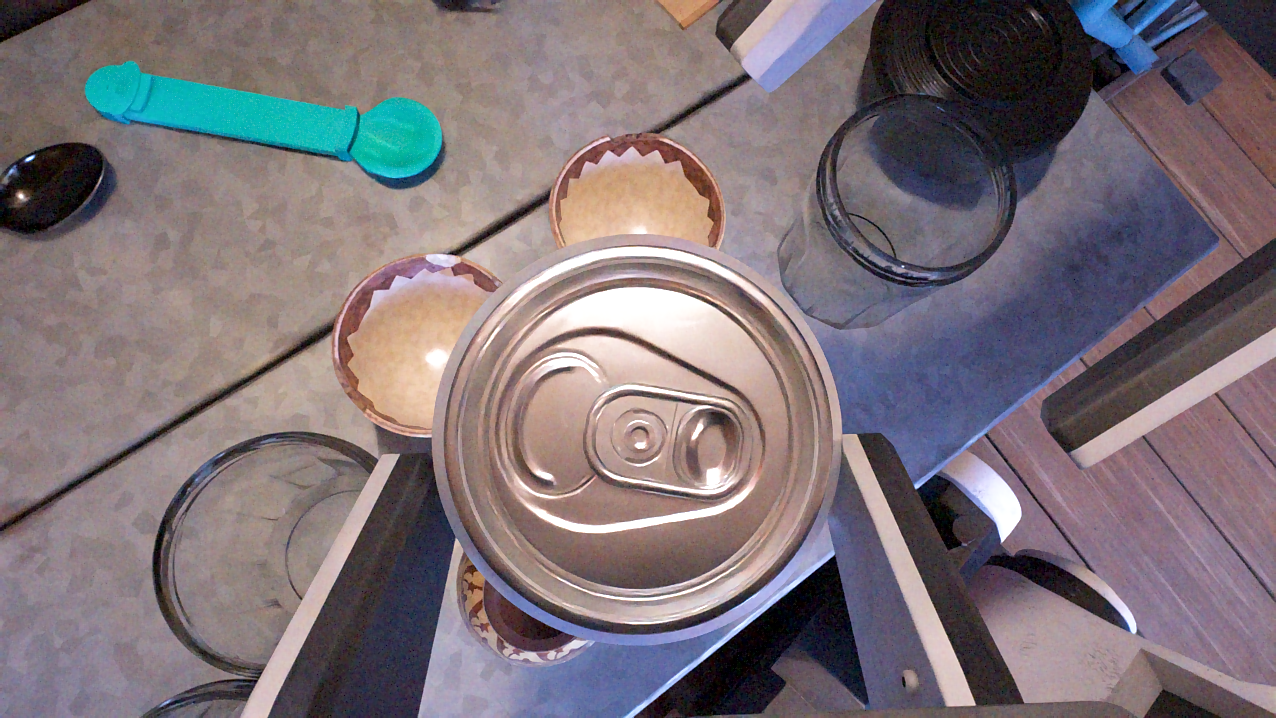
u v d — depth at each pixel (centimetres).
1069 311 42.8
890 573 10.2
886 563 10.4
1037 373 41.8
